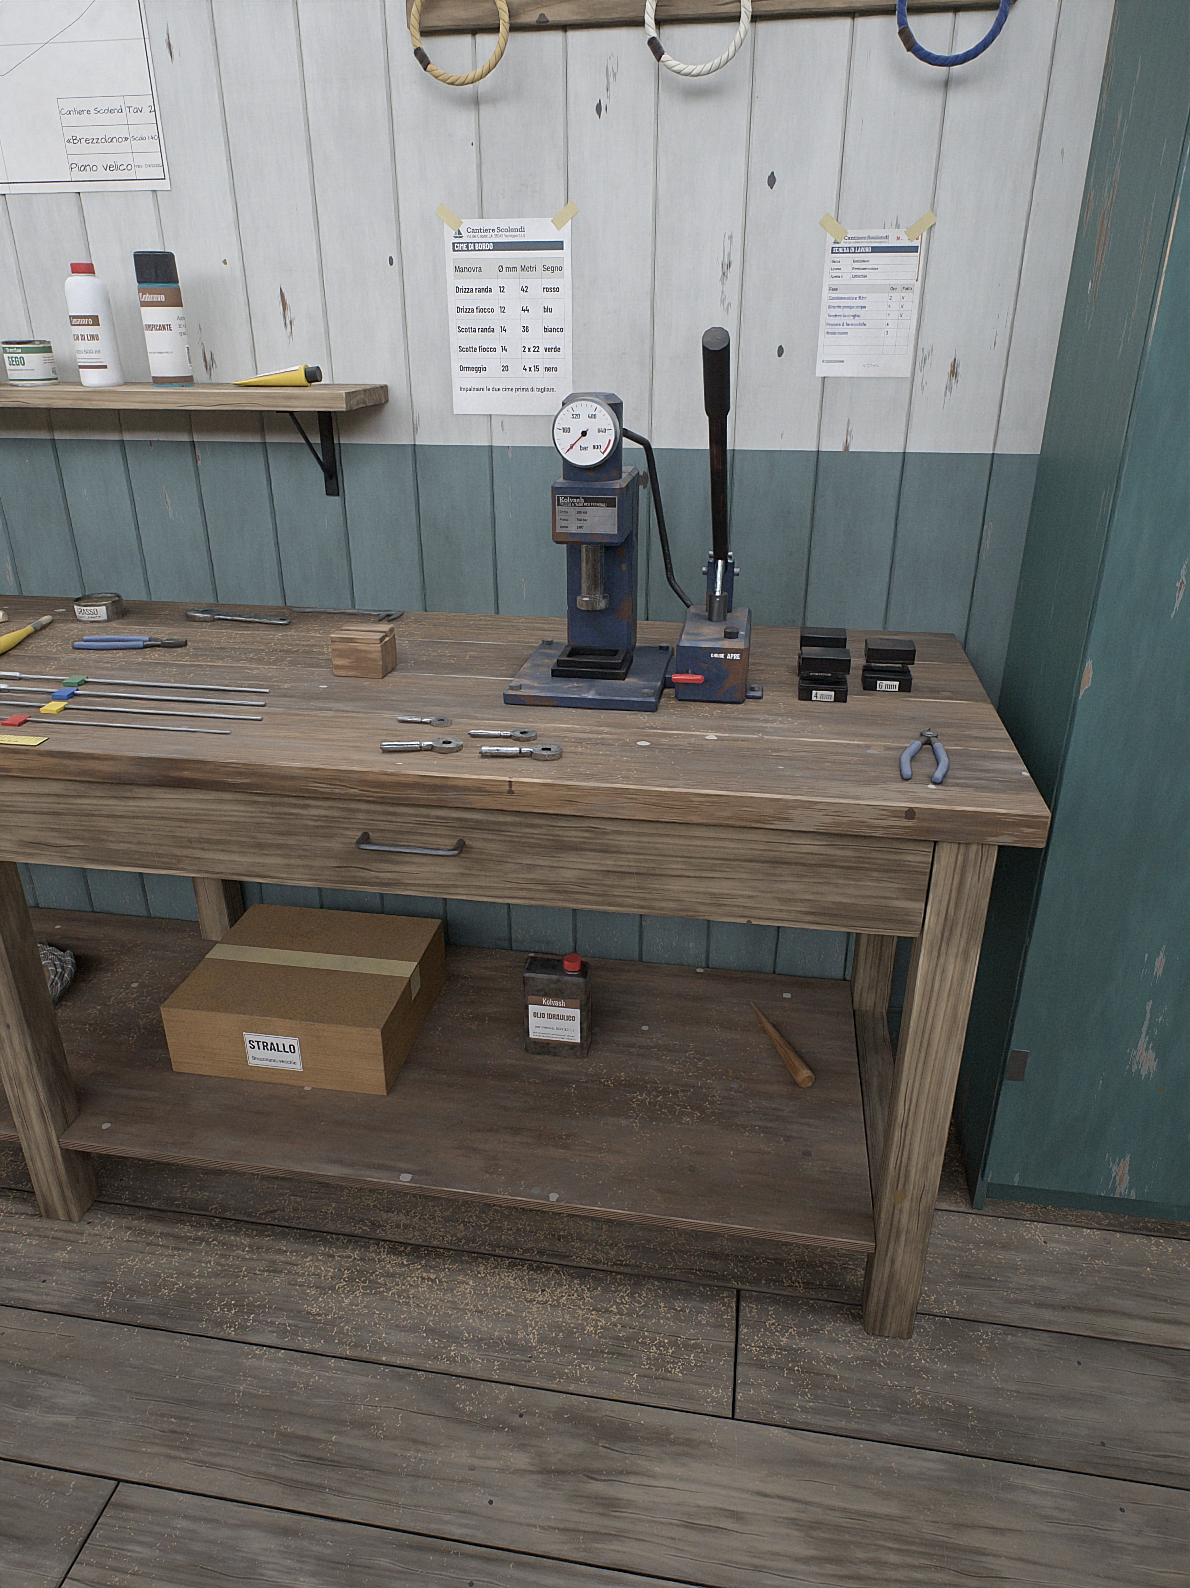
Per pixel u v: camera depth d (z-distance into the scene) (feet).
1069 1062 5.390
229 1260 5.660
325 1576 4.238
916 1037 4.485
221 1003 6.005
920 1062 4.532
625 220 5.464
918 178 5.176
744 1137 5.659
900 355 5.502
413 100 5.403
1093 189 4.902
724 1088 6.017
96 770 4.471
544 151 5.398
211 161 5.680
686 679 4.796
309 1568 4.265
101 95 5.633
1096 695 4.616
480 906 7.343
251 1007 5.970
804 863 4.247
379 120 5.466
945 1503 4.489
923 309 5.412
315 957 6.431
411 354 5.915
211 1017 5.945
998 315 5.358
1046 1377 5.021
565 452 4.596
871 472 5.763
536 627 6.164
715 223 5.401
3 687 5.111
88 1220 5.914
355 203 5.646
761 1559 4.290
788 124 5.175
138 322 6.096
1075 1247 5.719
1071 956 5.146
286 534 6.470
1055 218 5.149
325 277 5.824
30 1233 5.831
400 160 5.525
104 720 4.768
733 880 4.332
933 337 5.447
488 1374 5.045
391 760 4.327
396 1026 6.047
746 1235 5.123
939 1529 4.393
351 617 6.384
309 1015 5.900
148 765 4.417
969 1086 6.234
